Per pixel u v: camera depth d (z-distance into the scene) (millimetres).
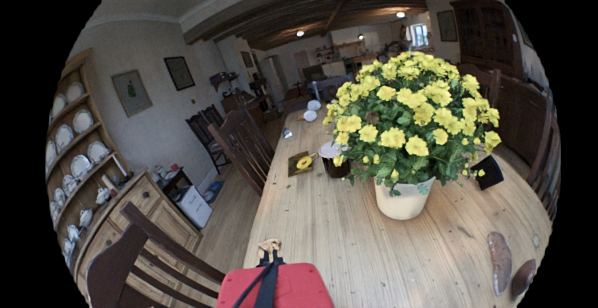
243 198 1998
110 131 1046
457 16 1223
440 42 2124
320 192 628
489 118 197
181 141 2116
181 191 1675
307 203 600
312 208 573
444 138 185
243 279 135
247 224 1613
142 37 1336
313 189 653
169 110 1939
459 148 200
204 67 2860
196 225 1690
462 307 178
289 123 1429
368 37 7497
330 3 3157
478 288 187
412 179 263
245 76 3907
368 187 575
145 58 1465
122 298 150
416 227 390
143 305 188
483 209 328
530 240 150
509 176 344
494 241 235
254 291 116
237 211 1822
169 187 1445
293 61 8693
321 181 680
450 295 216
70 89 425
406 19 5588
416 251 338
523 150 849
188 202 1590
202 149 2555
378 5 3431
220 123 3017
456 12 1192
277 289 121
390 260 347
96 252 483
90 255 419
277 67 7680
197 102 2582
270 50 8342
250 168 848
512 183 319
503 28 581
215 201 2110
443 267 275
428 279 271
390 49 7771
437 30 2034
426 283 266
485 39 978
